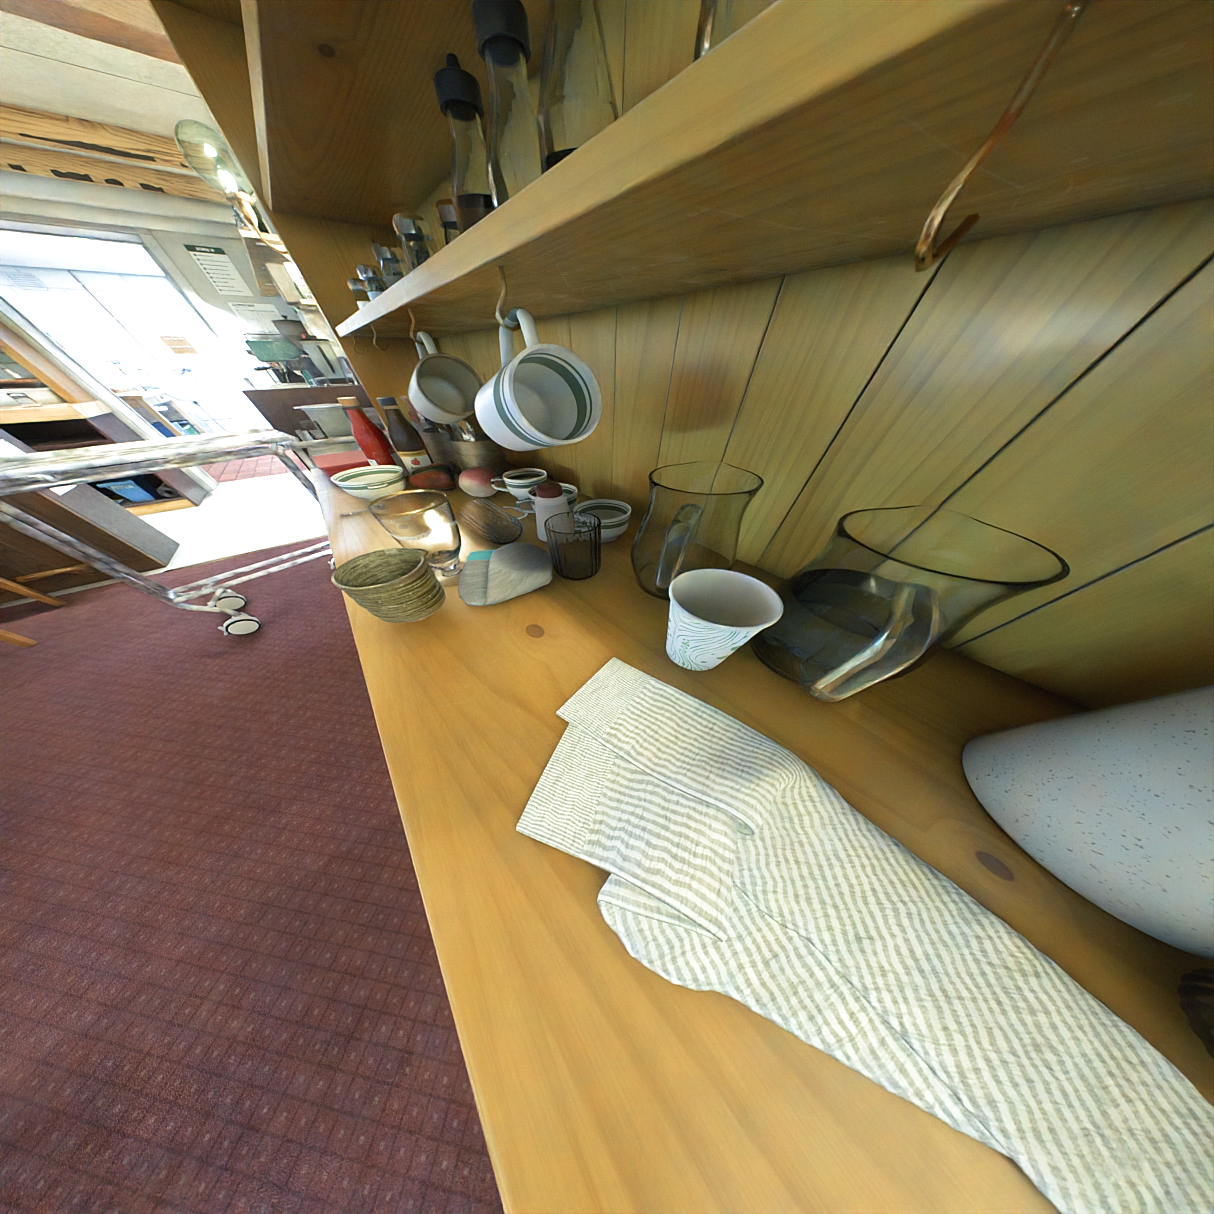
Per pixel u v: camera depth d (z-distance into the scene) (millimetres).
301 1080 521
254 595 1627
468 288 263
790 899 157
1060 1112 112
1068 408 182
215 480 3297
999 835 181
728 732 229
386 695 265
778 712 246
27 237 2990
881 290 210
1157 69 70
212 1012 577
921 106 79
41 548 1568
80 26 835
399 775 213
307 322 1771
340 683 1168
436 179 467
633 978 142
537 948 149
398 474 613
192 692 1146
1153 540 184
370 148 397
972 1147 110
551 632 323
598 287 269
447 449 723
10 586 1444
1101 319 161
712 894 147
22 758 962
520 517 559
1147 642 205
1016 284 173
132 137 1358
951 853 175
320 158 414
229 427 5623
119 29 845
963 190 120
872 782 205
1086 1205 100
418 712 252
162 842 785
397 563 335
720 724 235
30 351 2030
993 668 277
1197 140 94
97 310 4244
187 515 2526
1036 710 244
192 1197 449
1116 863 143
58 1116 499
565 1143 112
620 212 132
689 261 202
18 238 3008
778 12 72
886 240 172
